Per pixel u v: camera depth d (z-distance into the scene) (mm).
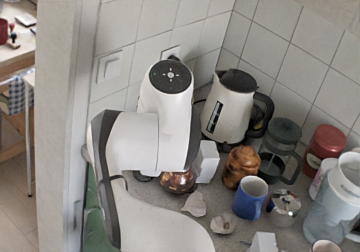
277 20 1432
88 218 1547
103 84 1241
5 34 1870
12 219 2135
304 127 1527
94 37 1115
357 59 1300
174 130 736
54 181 1414
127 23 1167
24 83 1898
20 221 2138
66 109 1193
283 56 1473
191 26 1402
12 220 2131
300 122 1531
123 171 1295
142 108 829
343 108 1398
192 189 1297
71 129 1260
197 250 561
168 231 577
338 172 1089
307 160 1410
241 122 1392
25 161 2437
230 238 1191
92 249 1631
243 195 1200
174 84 728
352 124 1398
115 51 1197
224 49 1624
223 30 1567
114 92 1301
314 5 995
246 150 1266
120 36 1177
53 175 1402
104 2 1057
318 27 1345
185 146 740
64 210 1466
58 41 1097
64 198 1426
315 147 1370
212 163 1269
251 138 1521
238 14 1523
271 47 1490
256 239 1086
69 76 1126
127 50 1234
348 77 1345
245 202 1207
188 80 738
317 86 1432
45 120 1296
